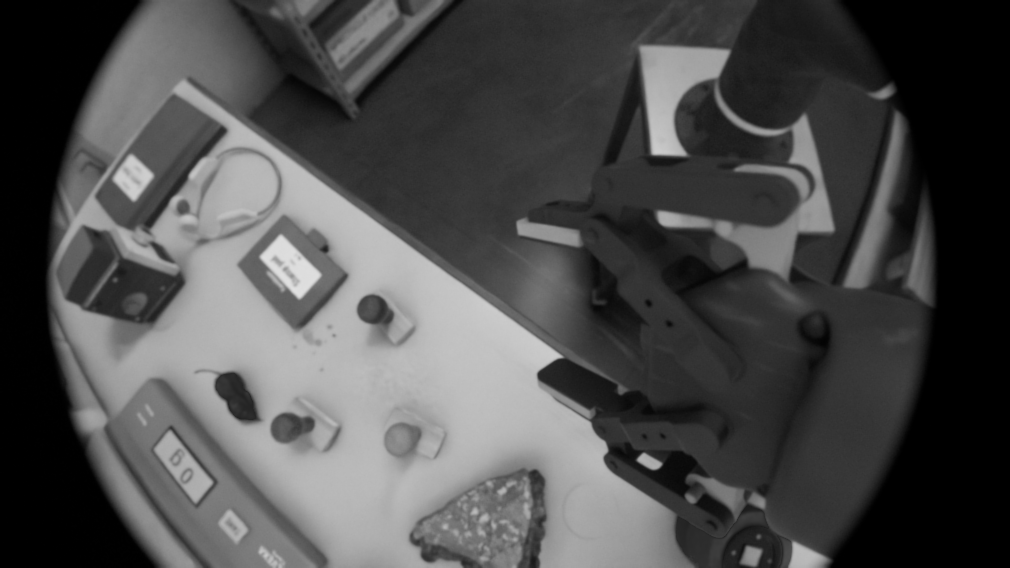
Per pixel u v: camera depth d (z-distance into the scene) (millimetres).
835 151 1298
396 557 363
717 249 1242
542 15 1576
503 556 323
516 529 333
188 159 502
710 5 1528
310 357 427
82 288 346
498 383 402
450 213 1361
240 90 1470
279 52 1512
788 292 94
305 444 401
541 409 391
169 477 364
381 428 399
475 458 384
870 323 78
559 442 381
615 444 173
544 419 388
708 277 123
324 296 430
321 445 383
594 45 1508
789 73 399
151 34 1051
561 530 358
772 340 98
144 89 1145
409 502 377
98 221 513
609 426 165
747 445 114
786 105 462
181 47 1173
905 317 75
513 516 338
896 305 80
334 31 1251
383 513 376
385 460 390
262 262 446
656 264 123
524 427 388
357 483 386
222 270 467
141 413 389
